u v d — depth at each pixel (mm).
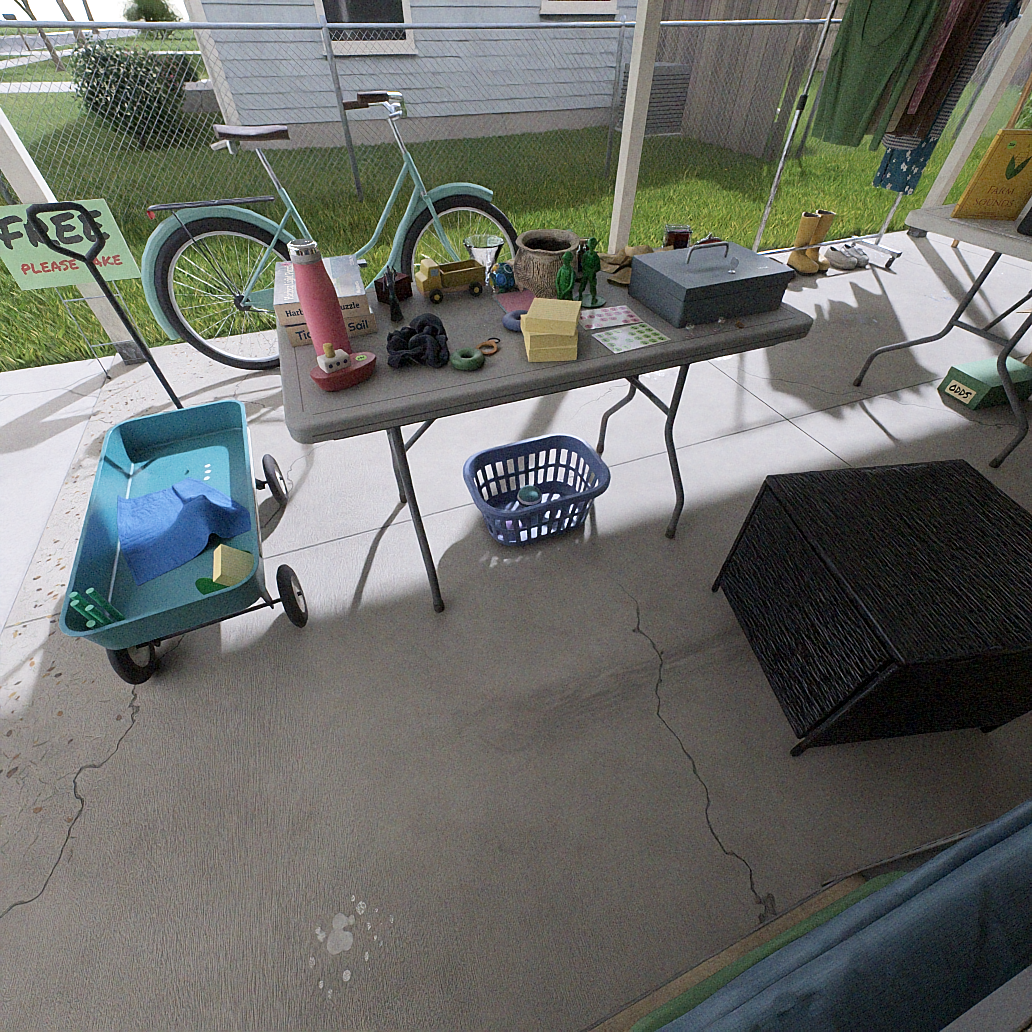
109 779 1133
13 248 2043
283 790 1114
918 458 1952
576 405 2231
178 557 1276
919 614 888
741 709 1242
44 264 2100
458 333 1109
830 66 2778
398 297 1221
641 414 2178
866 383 2356
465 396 932
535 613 1444
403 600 1478
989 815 1079
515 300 1232
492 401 962
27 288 2122
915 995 462
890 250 3404
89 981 898
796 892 983
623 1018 791
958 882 513
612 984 891
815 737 1072
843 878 921
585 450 1661
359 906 969
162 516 1383
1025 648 842
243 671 1318
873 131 2769
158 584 1217
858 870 883
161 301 2138
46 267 2108
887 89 2651
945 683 914
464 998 878
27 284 2115
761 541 1210
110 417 2167
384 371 988
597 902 972
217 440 1636
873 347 2614
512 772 1139
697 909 964
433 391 934
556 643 1374
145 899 979
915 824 1067
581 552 1611
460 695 1269
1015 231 1596
